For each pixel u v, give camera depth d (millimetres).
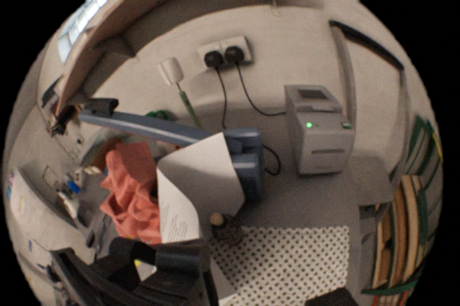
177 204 161
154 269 256
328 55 231
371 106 278
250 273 210
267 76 381
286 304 155
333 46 190
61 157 1139
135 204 268
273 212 262
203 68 398
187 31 273
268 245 229
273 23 210
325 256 179
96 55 230
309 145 212
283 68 340
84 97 468
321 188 252
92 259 1241
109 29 121
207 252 59
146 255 62
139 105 563
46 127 684
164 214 181
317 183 261
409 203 211
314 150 221
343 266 151
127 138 719
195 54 352
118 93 497
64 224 915
